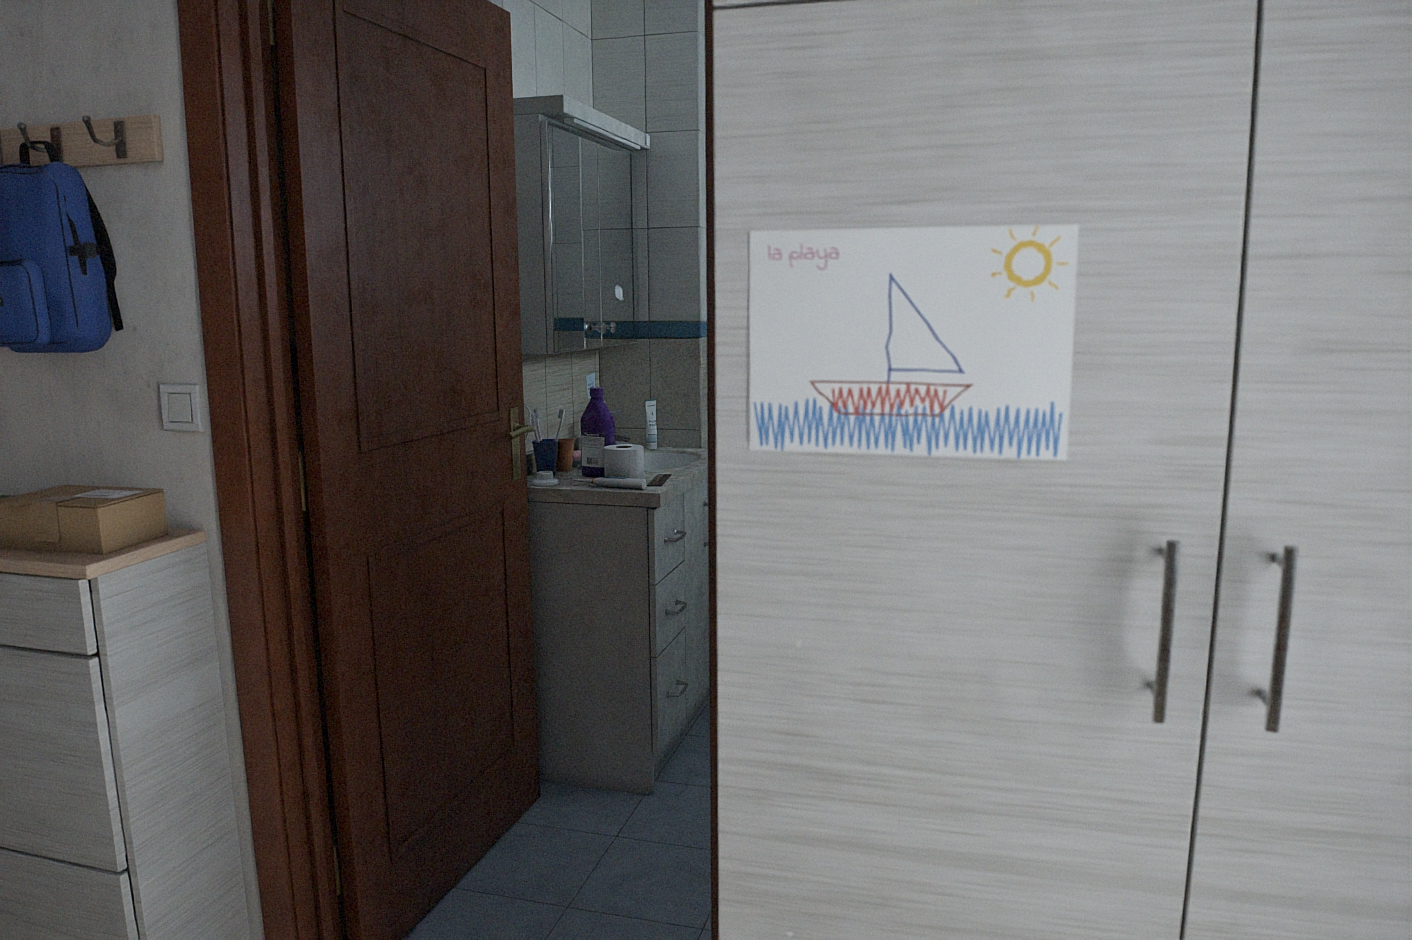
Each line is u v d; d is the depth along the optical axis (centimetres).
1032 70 86.4
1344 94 80.3
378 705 200.3
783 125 92.9
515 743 257.1
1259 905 93.5
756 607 101.8
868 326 93.9
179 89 160.2
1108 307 88.1
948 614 96.7
